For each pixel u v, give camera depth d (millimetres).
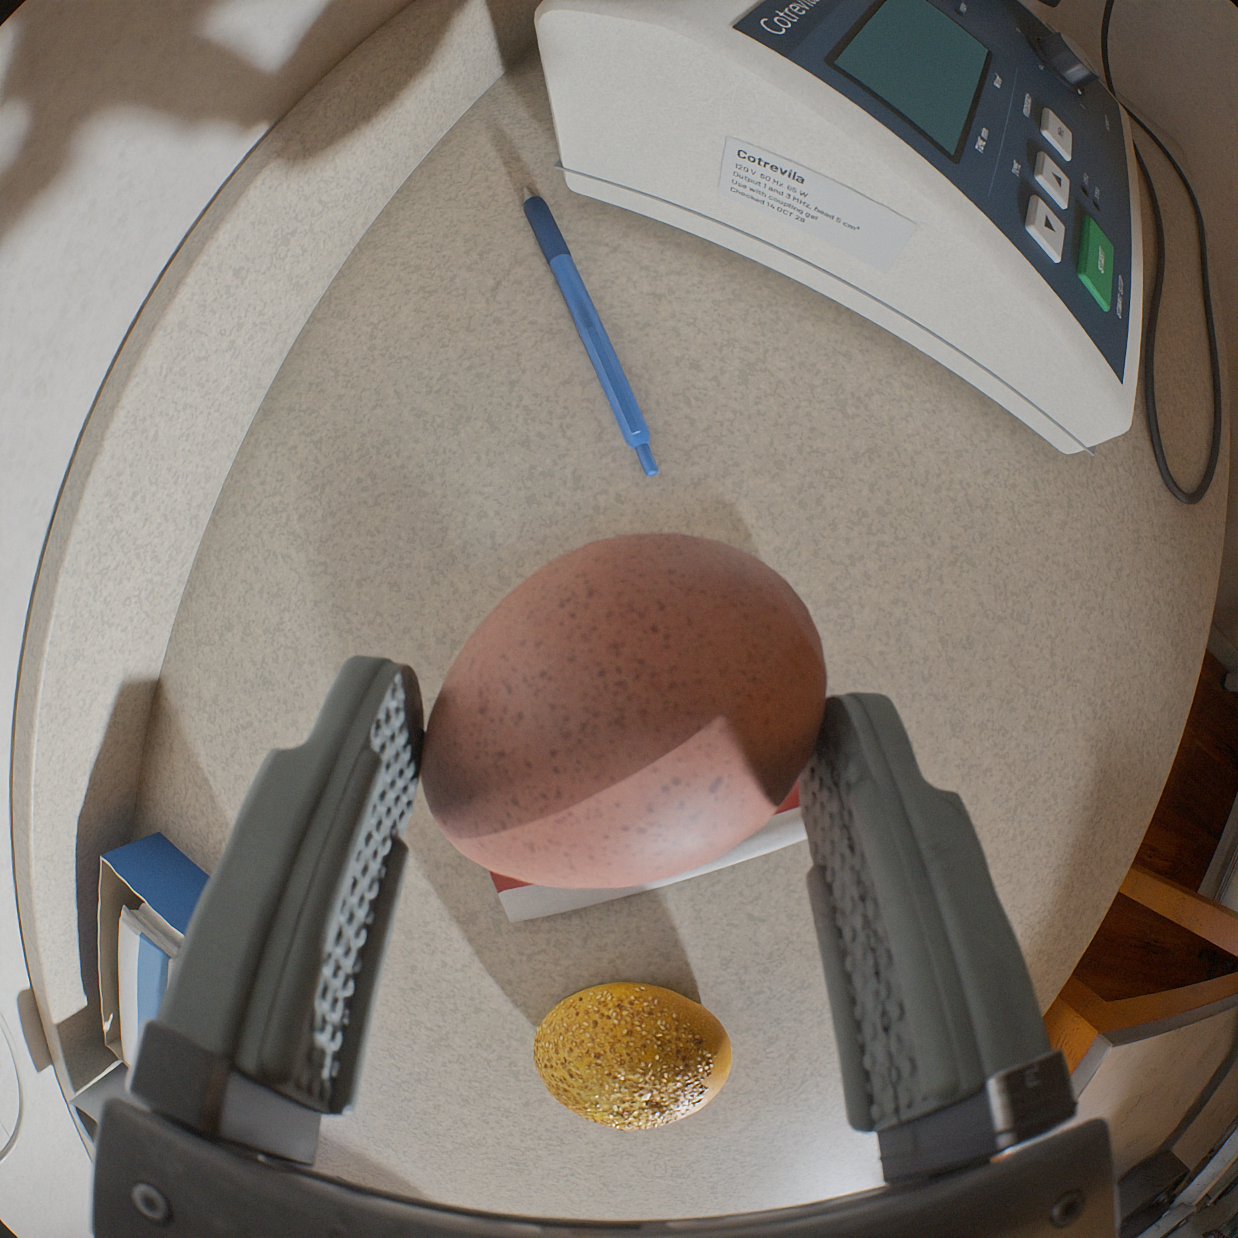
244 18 80
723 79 111
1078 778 197
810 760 108
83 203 83
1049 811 197
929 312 168
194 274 136
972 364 180
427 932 204
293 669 206
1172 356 197
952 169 116
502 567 205
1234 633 879
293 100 134
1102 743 197
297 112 134
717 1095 199
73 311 106
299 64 121
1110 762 196
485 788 85
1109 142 138
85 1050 156
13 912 132
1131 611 197
